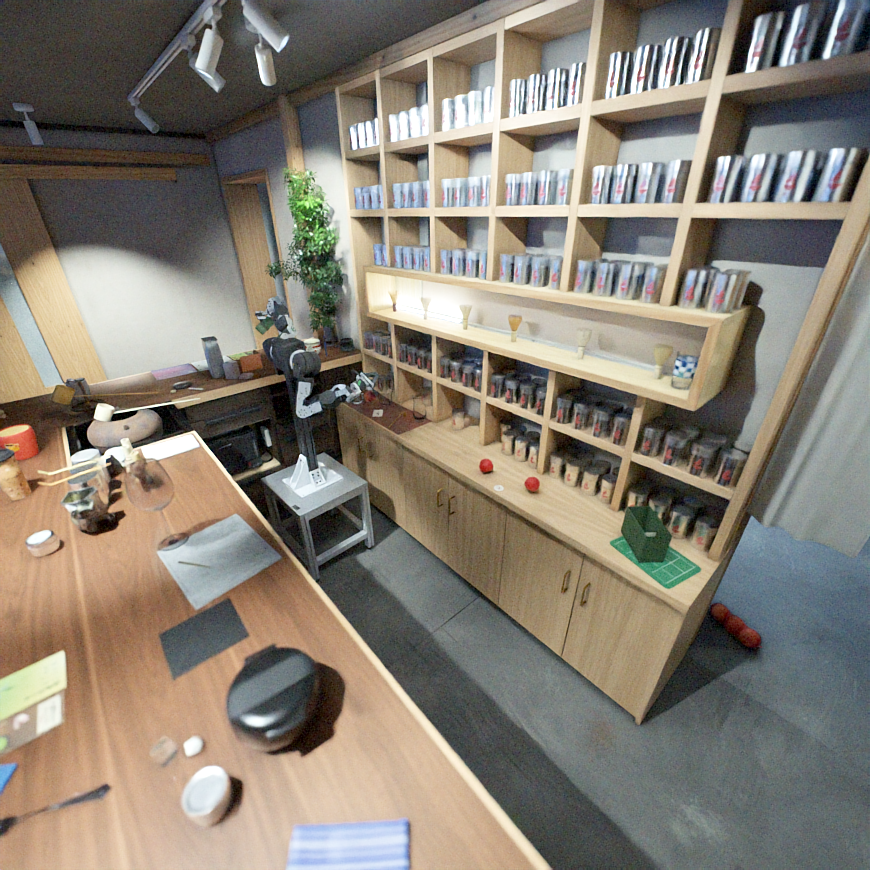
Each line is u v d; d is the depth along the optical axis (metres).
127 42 1.568
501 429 2.078
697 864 1.245
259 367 2.451
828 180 0.908
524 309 1.803
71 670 0.834
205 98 2.374
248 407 2.345
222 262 3.882
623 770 1.467
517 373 2.027
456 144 1.740
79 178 3.019
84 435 1.829
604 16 1.118
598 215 1.297
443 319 2.168
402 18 1.437
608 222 1.477
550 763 1.491
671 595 1.262
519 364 1.999
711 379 1.230
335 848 0.586
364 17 1.423
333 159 2.292
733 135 1.111
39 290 3.102
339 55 1.771
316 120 2.292
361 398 2.548
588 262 1.386
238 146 3.132
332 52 1.735
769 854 1.259
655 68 1.093
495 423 2.077
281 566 1.080
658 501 1.500
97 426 1.675
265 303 4.177
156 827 0.616
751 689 1.706
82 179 3.069
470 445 2.086
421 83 1.878
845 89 0.940
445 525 2.149
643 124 1.298
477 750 1.532
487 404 1.977
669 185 1.136
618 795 1.403
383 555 2.417
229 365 2.273
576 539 1.484
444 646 1.906
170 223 3.518
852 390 1.082
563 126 1.382
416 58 1.612
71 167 2.971
